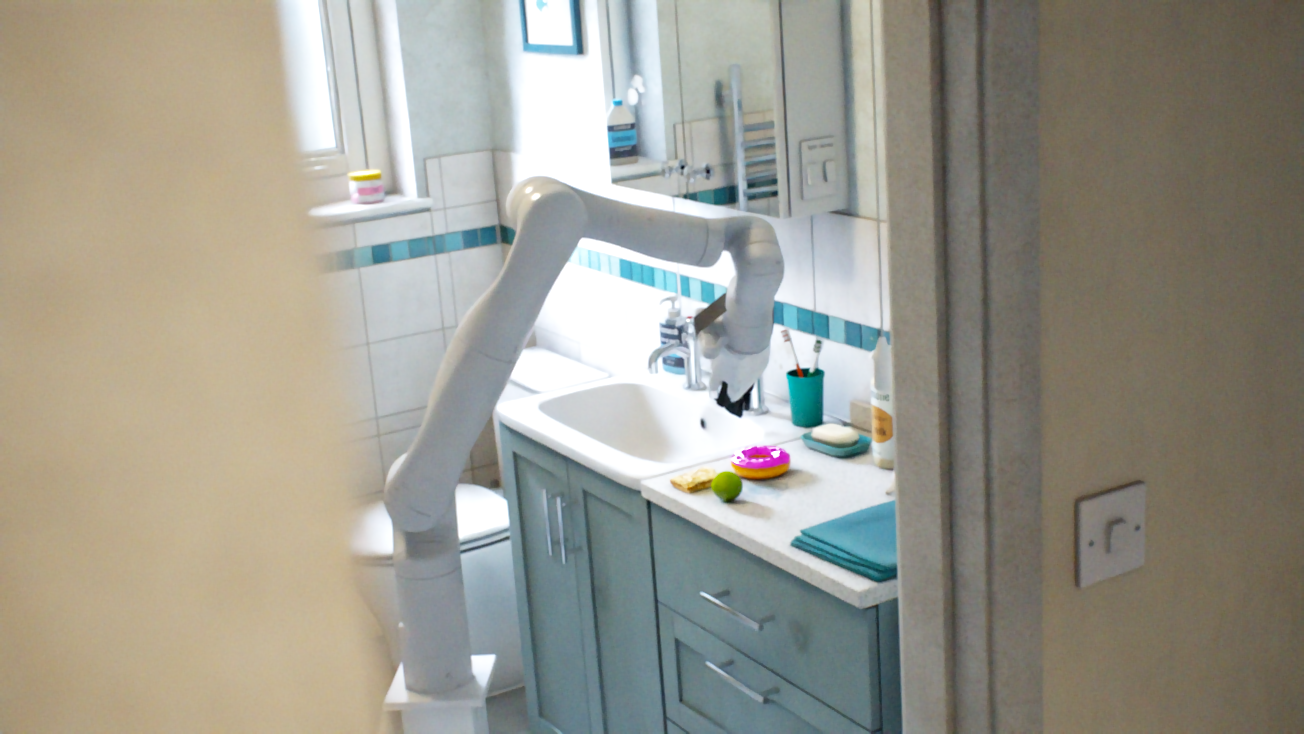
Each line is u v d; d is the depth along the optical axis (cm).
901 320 145.5
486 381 209.7
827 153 284.6
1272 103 150.0
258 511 10.5
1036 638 145.3
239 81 9.9
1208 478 155.7
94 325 9.8
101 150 9.6
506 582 379.7
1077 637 150.2
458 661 221.8
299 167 10.2
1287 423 160.4
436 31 403.1
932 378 141.3
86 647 10.1
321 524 10.8
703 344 231.7
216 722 10.7
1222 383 154.0
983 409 138.3
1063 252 139.6
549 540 310.0
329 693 11.1
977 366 137.6
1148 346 147.6
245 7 9.9
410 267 410.8
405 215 407.5
